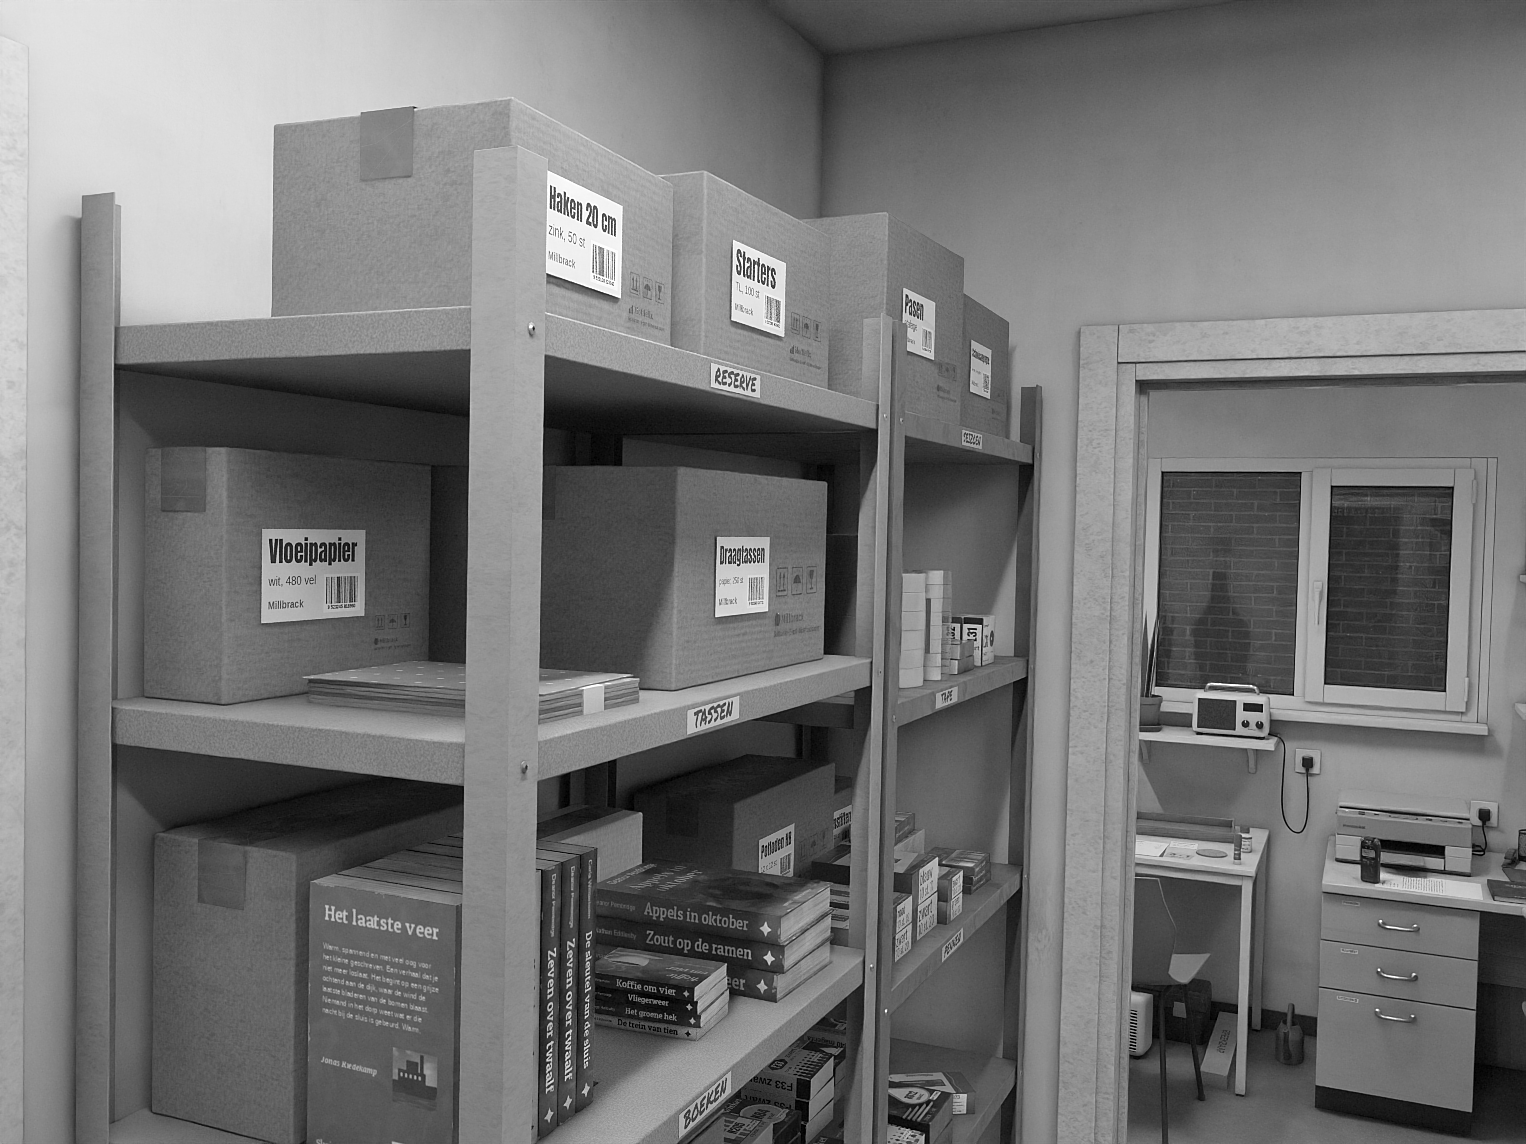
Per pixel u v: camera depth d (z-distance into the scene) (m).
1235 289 2.136
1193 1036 4.293
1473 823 4.674
